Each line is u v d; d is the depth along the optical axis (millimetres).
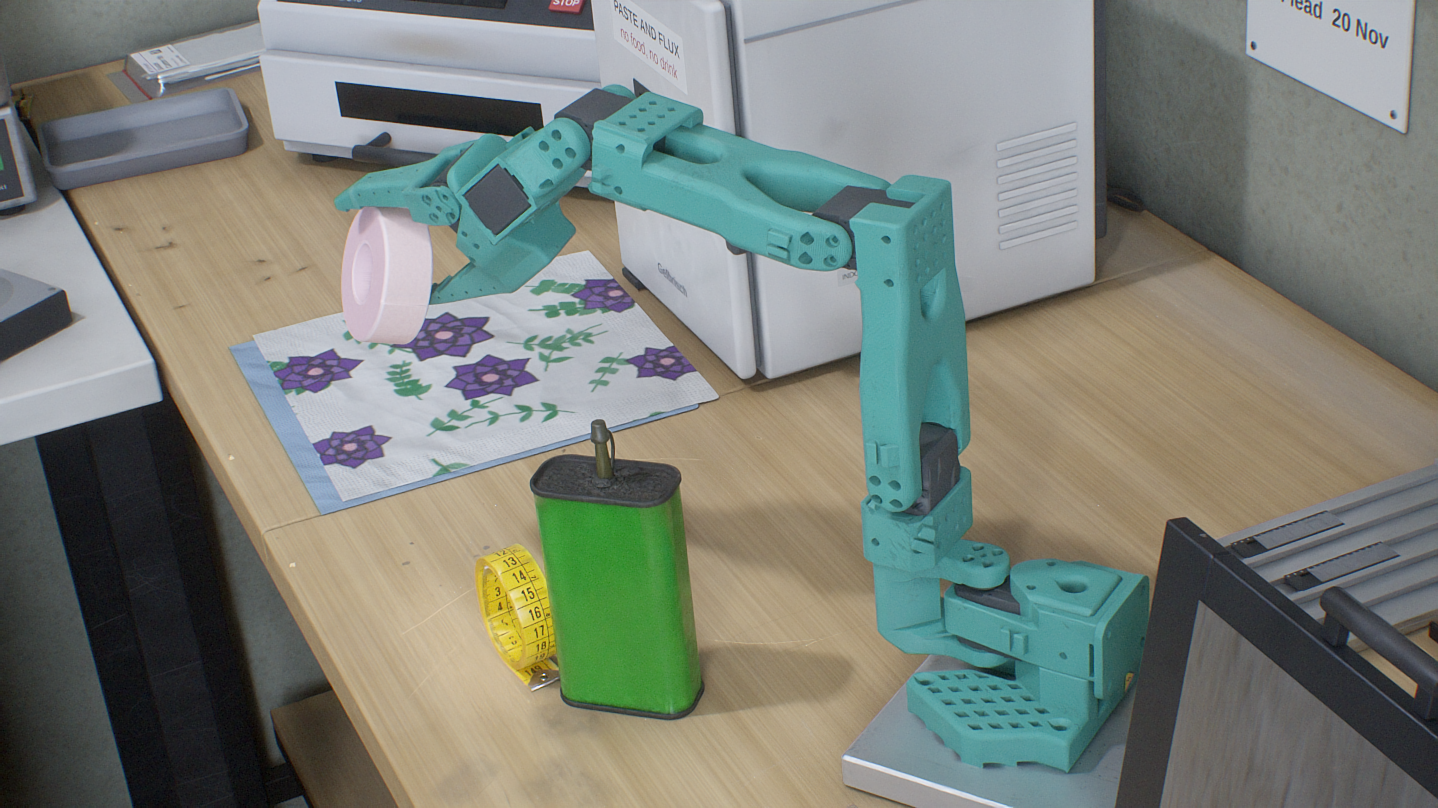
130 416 1564
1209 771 883
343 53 1707
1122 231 1563
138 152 1774
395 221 1167
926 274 1014
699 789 1096
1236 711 863
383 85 1685
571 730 1143
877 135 1371
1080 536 1252
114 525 1593
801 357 1416
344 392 1455
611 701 1150
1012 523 1269
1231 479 1288
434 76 1661
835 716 1135
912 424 1030
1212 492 1278
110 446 1567
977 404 1382
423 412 1424
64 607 2227
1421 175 1338
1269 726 846
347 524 1325
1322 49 1385
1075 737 1051
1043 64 1399
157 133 1851
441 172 1147
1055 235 1457
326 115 1722
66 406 1510
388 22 1676
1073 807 1033
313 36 1712
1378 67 1341
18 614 2210
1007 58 1386
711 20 1296
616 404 1413
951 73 1374
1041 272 1465
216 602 2217
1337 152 1405
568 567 1116
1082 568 1066
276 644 2342
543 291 1551
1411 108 1330
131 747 2223
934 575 1083
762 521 1291
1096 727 1072
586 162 1071
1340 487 1272
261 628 2327
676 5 1331
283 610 2329
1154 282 1496
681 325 1500
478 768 1124
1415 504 1236
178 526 2167
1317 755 823
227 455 1404
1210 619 871
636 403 1412
